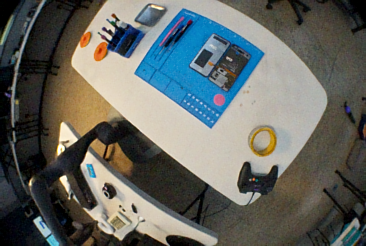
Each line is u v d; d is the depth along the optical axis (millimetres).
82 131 1395
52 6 596
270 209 1091
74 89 1319
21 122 1179
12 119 728
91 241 1946
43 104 1625
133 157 923
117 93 502
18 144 1199
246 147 440
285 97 376
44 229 1346
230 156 457
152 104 479
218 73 406
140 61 457
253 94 402
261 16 767
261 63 373
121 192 605
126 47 426
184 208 1279
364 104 520
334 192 853
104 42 456
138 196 583
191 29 394
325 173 877
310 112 358
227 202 1169
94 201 667
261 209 1111
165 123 483
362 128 538
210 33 385
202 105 440
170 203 1301
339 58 583
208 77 420
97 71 505
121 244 517
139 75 466
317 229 949
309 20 602
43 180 269
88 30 476
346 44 452
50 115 1581
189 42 407
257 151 418
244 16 342
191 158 488
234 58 383
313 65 742
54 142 1670
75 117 1390
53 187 2163
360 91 524
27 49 701
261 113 408
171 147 496
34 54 918
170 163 1203
